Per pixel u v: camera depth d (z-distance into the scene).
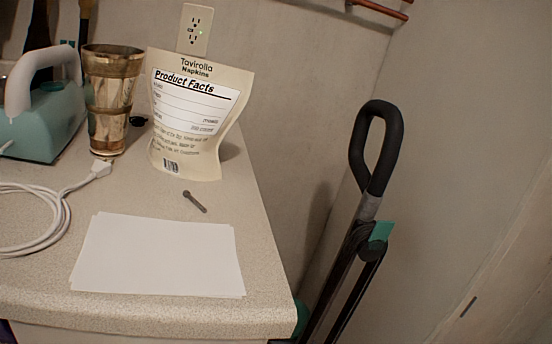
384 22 0.753
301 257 1.072
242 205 0.440
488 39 0.478
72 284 0.251
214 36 0.697
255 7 0.684
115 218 0.345
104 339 0.288
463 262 0.494
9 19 0.567
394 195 0.706
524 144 0.408
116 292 0.260
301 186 0.935
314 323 0.561
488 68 0.479
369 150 0.826
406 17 0.698
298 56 0.757
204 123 0.429
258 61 0.745
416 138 0.654
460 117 0.539
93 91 0.399
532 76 0.396
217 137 0.453
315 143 0.878
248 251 0.360
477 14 0.501
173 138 0.428
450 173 0.552
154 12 0.644
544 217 0.428
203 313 0.272
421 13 0.656
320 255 1.022
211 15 0.669
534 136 0.392
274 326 0.290
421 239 0.603
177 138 0.428
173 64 0.436
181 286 0.287
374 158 0.800
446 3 0.579
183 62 0.431
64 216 0.320
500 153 0.449
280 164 0.887
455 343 0.566
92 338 0.284
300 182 0.928
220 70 0.423
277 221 0.978
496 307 0.535
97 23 0.626
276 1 0.686
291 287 1.136
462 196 0.518
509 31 0.435
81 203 0.354
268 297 0.306
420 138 0.642
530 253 0.470
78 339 0.282
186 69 0.434
